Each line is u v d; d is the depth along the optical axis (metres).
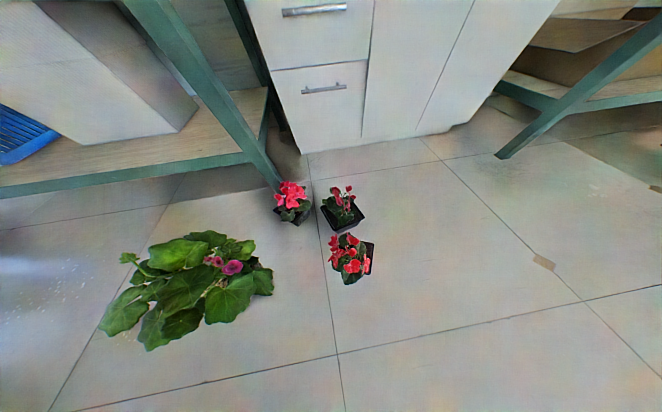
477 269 0.405
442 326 0.341
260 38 0.353
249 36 0.564
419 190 0.577
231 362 0.327
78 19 0.311
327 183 0.628
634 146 0.649
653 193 0.509
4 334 0.382
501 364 0.302
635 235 0.432
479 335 0.329
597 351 0.304
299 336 0.346
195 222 0.551
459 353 0.314
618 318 0.331
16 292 0.442
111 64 0.352
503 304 0.358
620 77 0.506
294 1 0.316
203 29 0.574
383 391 0.290
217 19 0.560
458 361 0.308
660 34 0.319
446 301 0.368
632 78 0.518
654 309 0.336
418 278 0.401
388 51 0.413
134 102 0.404
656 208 0.477
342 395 0.290
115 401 0.303
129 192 0.669
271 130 0.924
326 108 0.519
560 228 0.457
